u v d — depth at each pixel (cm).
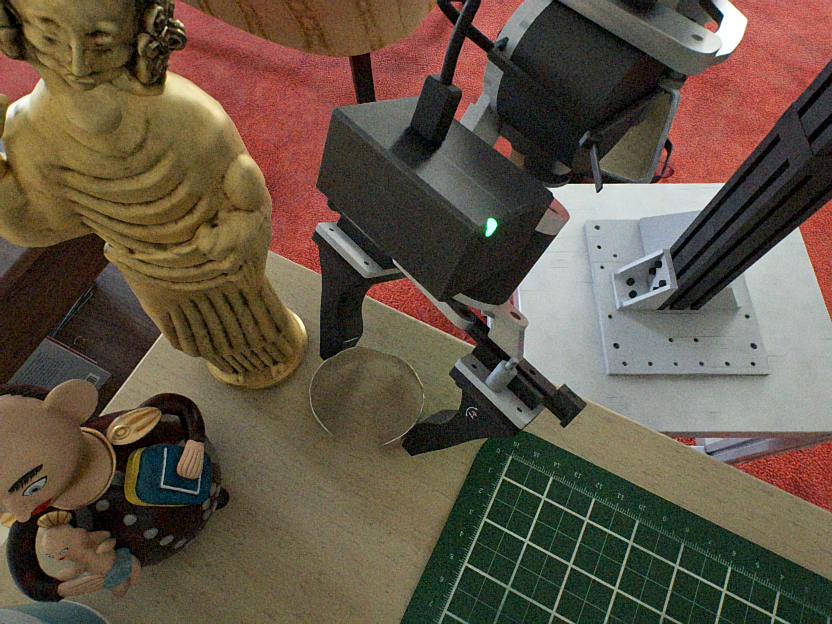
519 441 30.4
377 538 28.7
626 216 81.6
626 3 18.0
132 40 12.2
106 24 11.3
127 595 27.8
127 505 22.7
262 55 163.8
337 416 31.5
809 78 156.1
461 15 14.4
